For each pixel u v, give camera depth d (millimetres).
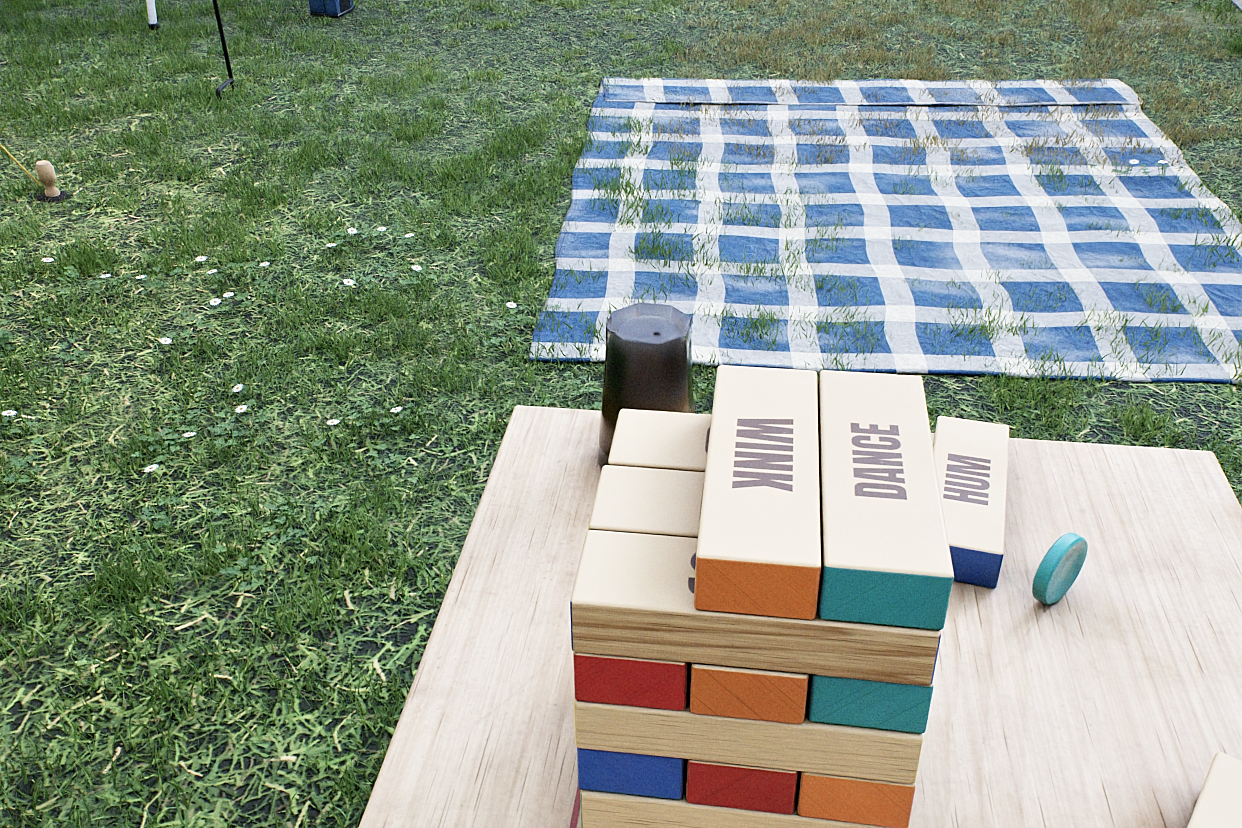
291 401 1921
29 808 1283
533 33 3576
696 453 705
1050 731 812
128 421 1875
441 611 907
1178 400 1914
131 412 1895
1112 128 2862
